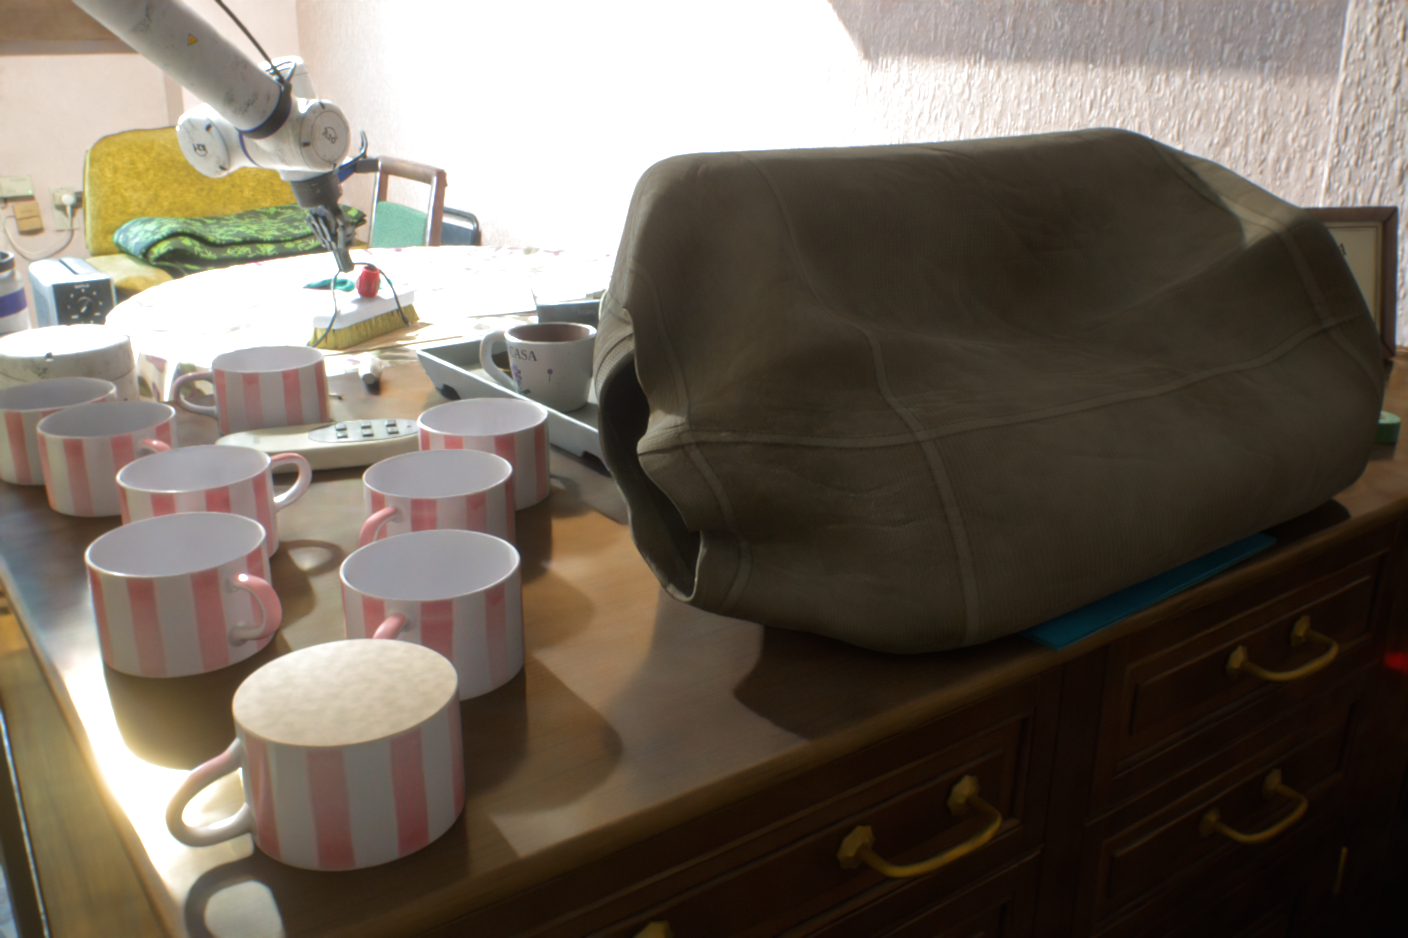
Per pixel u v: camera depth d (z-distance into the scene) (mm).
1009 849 786
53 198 4352
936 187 856
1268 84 1648
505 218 3455
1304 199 1639
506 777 595
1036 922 831
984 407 744
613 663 703
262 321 2267
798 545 711
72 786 758
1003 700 738
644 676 689
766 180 778
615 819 565
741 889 648
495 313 2315
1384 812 1156
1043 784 789
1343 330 909
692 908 630
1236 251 903
